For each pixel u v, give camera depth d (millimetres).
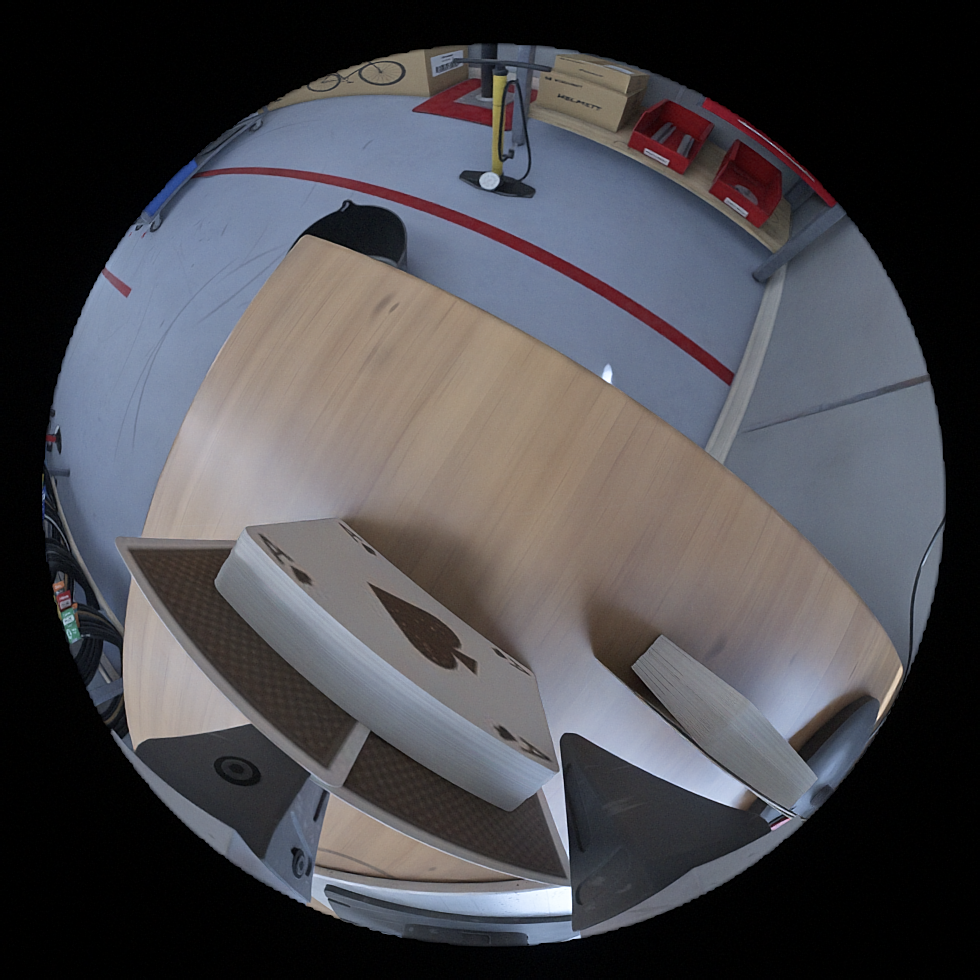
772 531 141
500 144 776
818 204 687
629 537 141
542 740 89
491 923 115
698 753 140
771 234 888
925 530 229
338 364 140
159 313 1037
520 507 140
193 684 137
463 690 88
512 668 128
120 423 1028
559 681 140
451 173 1057
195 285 1040
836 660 141
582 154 1065
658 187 1066
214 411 140
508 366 141
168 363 1035
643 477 141
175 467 139
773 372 863
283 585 76
